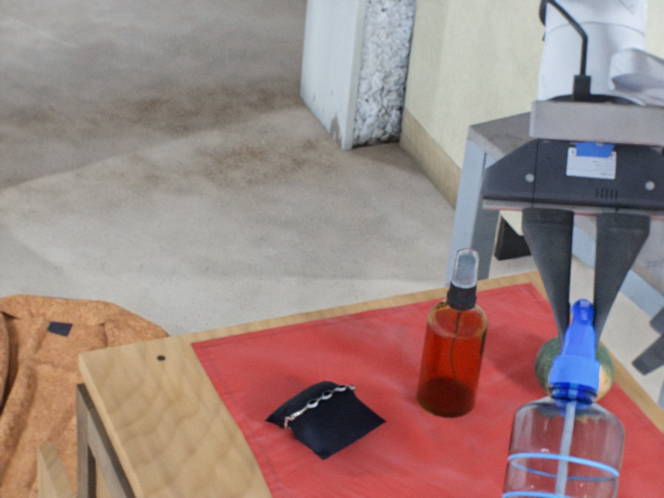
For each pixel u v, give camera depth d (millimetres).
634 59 1043
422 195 3365
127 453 1345
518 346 1513
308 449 1366
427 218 3291
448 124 3288
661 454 1398
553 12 1119
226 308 2974
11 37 3820
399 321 1532
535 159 1097
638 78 1050
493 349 1507
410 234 3235
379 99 3459
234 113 3596
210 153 3440
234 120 3569
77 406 1456
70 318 2887
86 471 1465
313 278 3078
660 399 2294
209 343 1480
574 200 1093
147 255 3098
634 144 1096
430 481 1345
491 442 1393
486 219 1840
